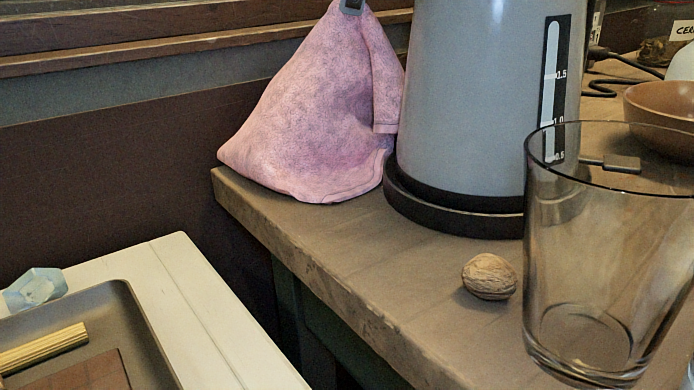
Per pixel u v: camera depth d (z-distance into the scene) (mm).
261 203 440
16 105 414
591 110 649
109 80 449
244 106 535
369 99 499
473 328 287
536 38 325
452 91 350
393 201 417
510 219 362
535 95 339
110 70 447
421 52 362
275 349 360
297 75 441
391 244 372
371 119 518
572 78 350
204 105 507
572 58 344
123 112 463
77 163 455
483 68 335
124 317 388
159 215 521
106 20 452
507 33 324
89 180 466
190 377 338
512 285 290
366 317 319
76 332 359
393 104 454
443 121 361
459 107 351
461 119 353
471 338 280
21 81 410
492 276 291
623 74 815
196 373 341
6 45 415
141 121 475
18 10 581
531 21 321
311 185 446
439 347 274
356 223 402
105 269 460
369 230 392
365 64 459
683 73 640
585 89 741
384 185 437
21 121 420
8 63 392
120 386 318
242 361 349
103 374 328
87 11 450
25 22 418
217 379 336
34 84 416
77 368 334
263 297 650
